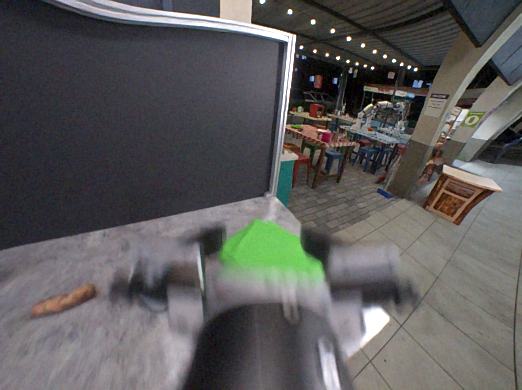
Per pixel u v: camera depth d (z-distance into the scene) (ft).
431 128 6.269
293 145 9.708
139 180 1.898
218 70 1.671
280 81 2.016
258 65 1.808
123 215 2.009
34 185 1.366
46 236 1.637
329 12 6.779
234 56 1.656
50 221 1.586
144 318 1.189
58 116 1.219
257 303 0.165
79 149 1.429
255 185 2.723
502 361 2.743
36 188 1.385
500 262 4.671
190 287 0.262
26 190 1.356
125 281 0.267
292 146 9.521
